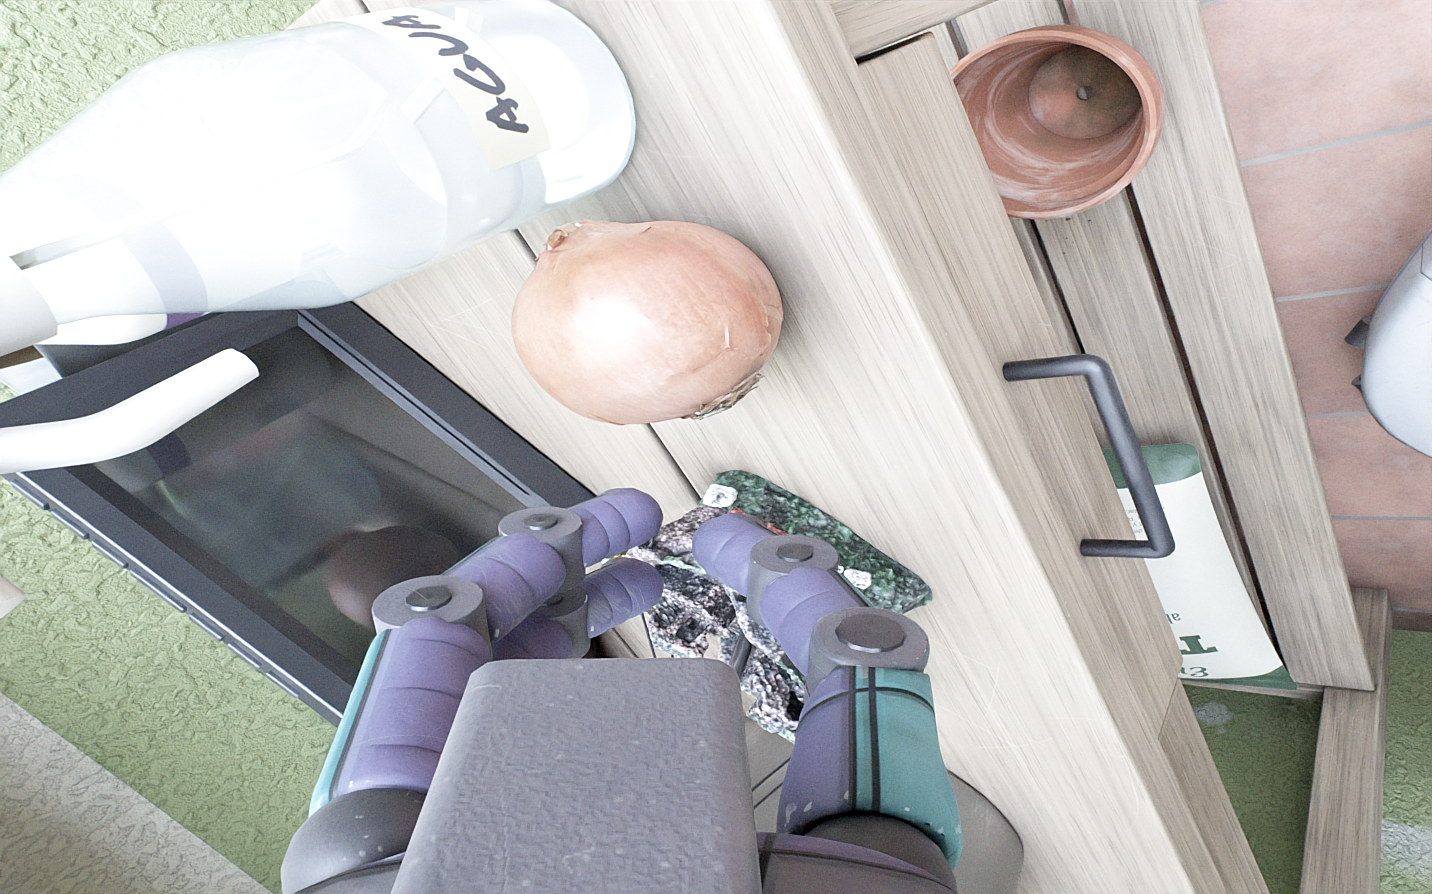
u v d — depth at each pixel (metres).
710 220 0.266
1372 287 0.957
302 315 0.386
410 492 0.369
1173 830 0.377
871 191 0.240
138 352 0.342
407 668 0.084
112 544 0.304
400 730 0.076
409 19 0.208
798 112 0.228
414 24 0.206
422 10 0.215
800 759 0.085
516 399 0.388
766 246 0.262
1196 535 0.948
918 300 0.254
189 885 0.581
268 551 0.330
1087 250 0.864
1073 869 0.427
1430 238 0.750
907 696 0.092
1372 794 0.947
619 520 0.122
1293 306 1.011
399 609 0.095
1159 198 0.798
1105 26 0.728
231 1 0.652
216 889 0.592
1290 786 1.078
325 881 0.062
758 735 0.445
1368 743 1.001
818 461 0.316
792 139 0.234
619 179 0.273
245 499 0.336
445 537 0.366
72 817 0.539
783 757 0.421
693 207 0.266
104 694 0.556
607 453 0.381
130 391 0.335
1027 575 0.302
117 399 0.331
